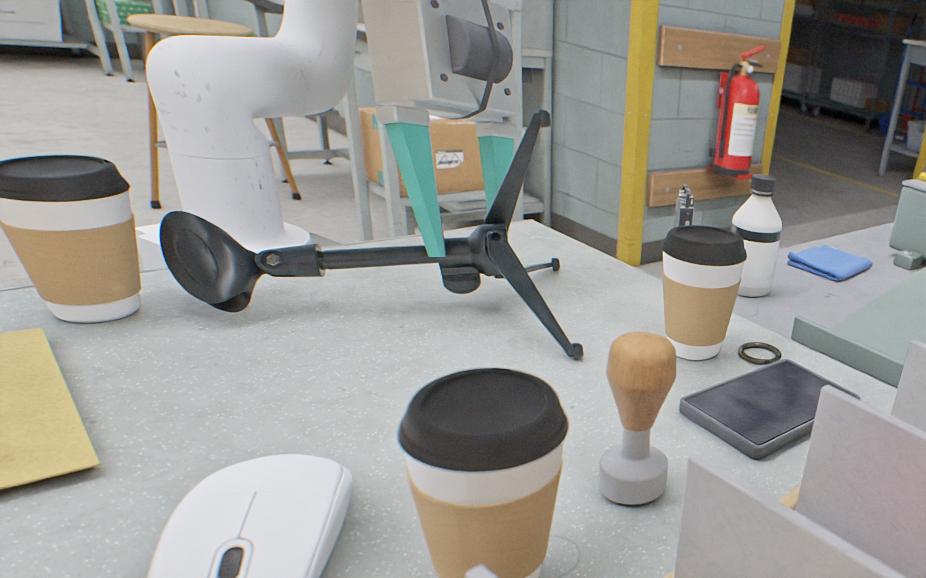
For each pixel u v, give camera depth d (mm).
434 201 539
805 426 505
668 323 573
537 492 305
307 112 762
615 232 2812
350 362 497
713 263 534
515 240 760
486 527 298
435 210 541
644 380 371
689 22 2568
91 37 4392
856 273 1027
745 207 845
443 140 2284
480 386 312
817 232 3751
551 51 2699
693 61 2623
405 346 528
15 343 436
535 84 2799
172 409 420
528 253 733
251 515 314
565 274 701
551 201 2986
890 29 6818
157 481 367
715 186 3006
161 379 443
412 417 284
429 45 506
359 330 537
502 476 287
